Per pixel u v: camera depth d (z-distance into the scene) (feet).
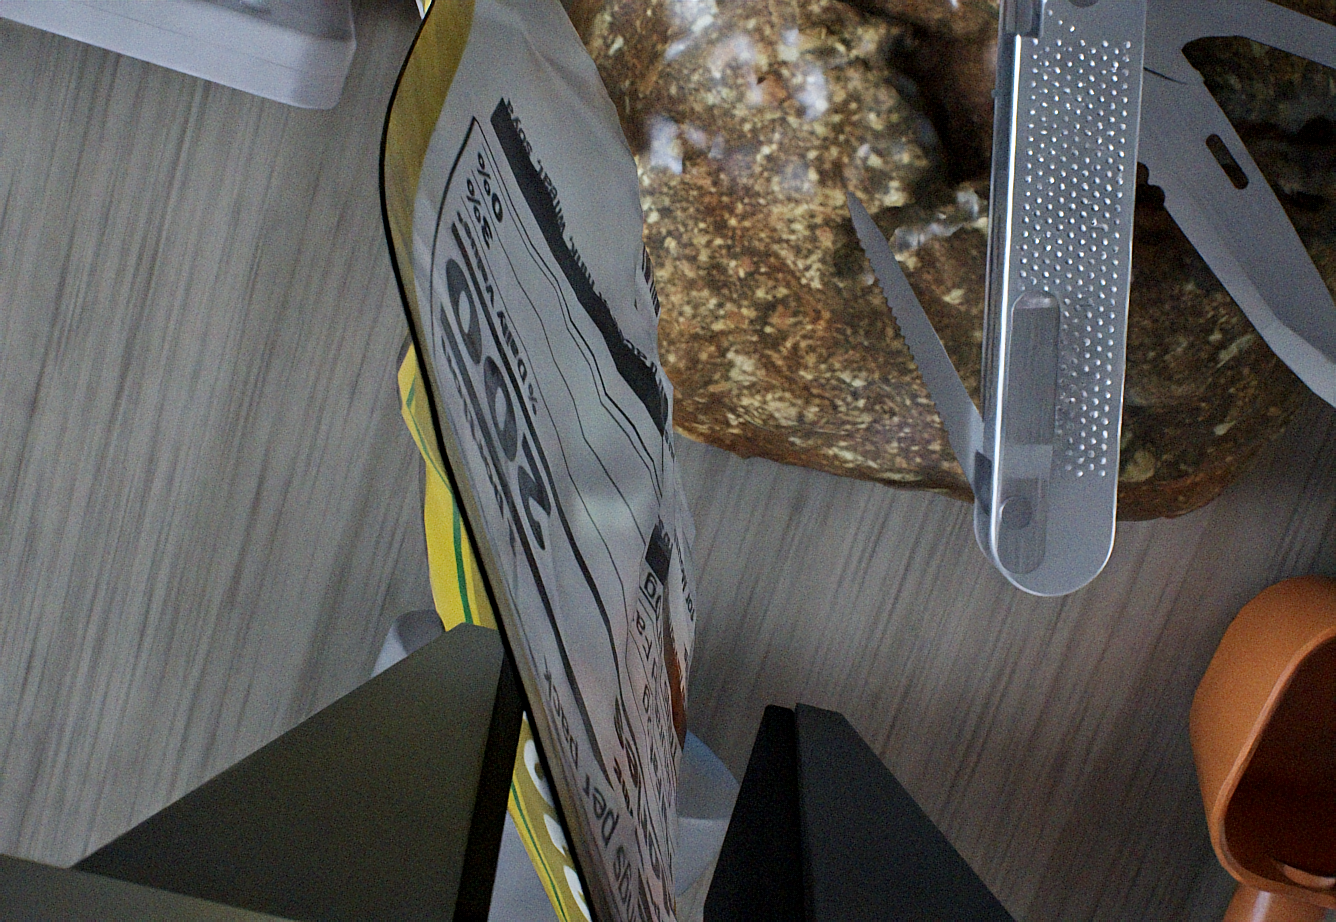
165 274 1.515
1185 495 1.485
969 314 1.309
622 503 0.614
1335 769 1.788
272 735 1.657
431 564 0.538
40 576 1.582
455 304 0.513
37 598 1.588
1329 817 1.763
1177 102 1.240
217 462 1.571
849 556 1.675
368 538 1.610
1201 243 1.254
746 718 1.713
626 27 1.337
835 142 1.274
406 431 1.584
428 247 0.504
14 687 1.611
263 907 0.377
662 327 1.365
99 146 1.477
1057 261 1.226
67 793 1.649
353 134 1.500
